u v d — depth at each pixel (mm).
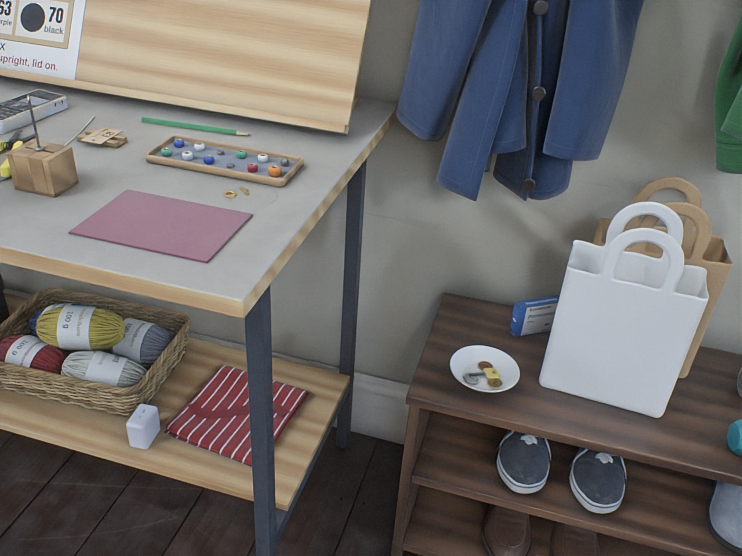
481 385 1069
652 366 1000
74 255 698
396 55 1112
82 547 1273
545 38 893
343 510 1377
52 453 1452
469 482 1149
